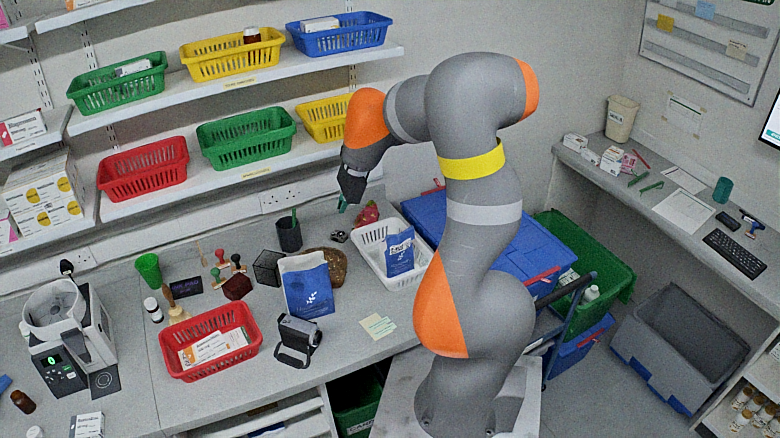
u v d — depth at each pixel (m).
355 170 1.144
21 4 0.858
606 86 2.067
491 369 0.876
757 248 1.404
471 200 0.743
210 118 1.291
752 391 1.545
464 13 1.499
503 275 0.843
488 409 0.945
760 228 1.496
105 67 1.026
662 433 1.712
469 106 0.673
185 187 1.144
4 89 0.931
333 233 1.543
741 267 1.318
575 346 1.851
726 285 1.792
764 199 1.522
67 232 1.017
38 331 0.914
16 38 0.739
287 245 1.479
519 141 1.966
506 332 0.788
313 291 1.206
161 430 0.955
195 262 1.466
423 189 1.846
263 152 1.227
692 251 1.528
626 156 1.912
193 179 1.175
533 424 1.012
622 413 1.842
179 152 1.246
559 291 1.301
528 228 1.596
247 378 1.097
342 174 1.209
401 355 1.214
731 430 1.524
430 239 1.569
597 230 2.589
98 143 1.151
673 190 1.750
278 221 1.485
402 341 1.196
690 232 1.509
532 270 1.420
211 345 1.147
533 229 1.590
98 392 1.012
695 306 1.923
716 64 1.554
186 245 1.448
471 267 0.769
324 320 1.262
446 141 0.710
